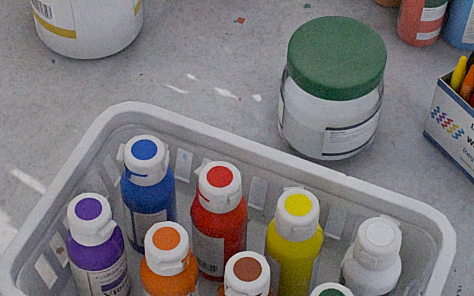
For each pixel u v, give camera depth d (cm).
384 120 73.4
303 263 58.7
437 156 71.5
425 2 73.8
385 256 55.0
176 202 68.3
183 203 68.3
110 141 66.2
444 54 77.4
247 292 53.5
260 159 64.3
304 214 56.1
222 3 80.6
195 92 74.9
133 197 60.5
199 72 76.1
